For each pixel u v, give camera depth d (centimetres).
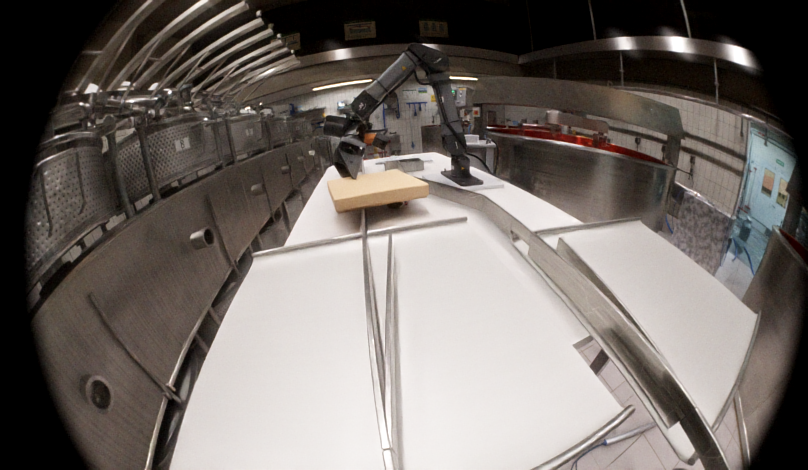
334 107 579.7
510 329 24.1
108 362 17.3
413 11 465.2
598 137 226.2
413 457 13.7
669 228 206.3
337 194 46.4
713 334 13.9
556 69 411.5
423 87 605.8
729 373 8.1
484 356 21.6
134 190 39.6
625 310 18.8
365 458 13.6
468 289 30.7
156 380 31.1
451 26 509.9
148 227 40.6
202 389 16.8
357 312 28.5
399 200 49.5
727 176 122.1
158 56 194.8
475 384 19.0
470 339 23.7
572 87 196.4
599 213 169.4
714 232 69.0
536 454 12.2
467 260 36.4
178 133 49.3
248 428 14.4
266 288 33.2
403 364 21.7
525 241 36.1
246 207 113.4
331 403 17.9
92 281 17.6
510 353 21.4
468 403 17.5
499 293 29.5
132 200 39.6
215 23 72.0
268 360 21.8
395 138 669.6
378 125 638.5
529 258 35.3
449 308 28.1
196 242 63.7
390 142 665.1
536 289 29.7
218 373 19.2
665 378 11.1
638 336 15.3
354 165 58.4
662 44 121.9
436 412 17.0
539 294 28.8
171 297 48.5
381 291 31.6
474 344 23.1
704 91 106.8
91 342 13.6
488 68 484.4
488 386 18.6
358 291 31.9
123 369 21.5
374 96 57.1
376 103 58.9
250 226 116.8
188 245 61.4
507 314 26.2
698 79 106.3
